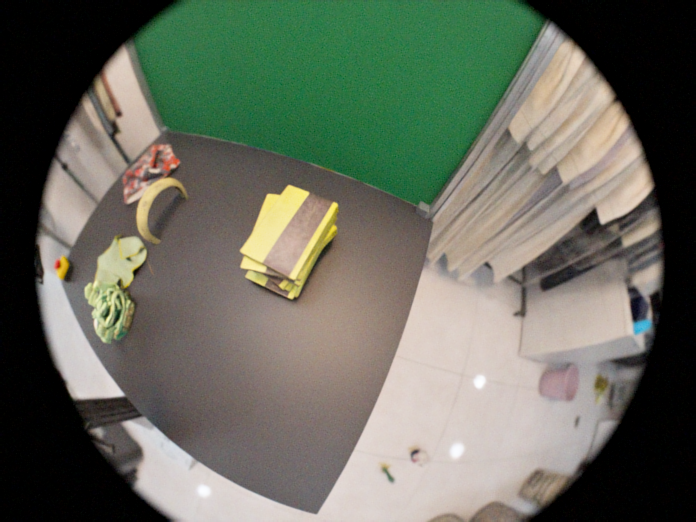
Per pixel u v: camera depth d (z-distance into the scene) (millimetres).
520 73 162
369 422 935
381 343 412
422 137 383
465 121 308
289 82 356
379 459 840
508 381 1092
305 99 391
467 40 171
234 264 432
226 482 625
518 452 838
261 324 393
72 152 328
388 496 720
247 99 421
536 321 1123
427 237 531
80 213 540
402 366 1085
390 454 858
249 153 575
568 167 356
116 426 490
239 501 574
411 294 463
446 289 1311
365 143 456
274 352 375
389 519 626
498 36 137
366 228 514
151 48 221
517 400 1032
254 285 422
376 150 463
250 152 577
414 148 416
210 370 335
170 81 364
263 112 453
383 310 440
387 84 307
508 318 1290
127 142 715
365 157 494
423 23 174
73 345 609
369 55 262
